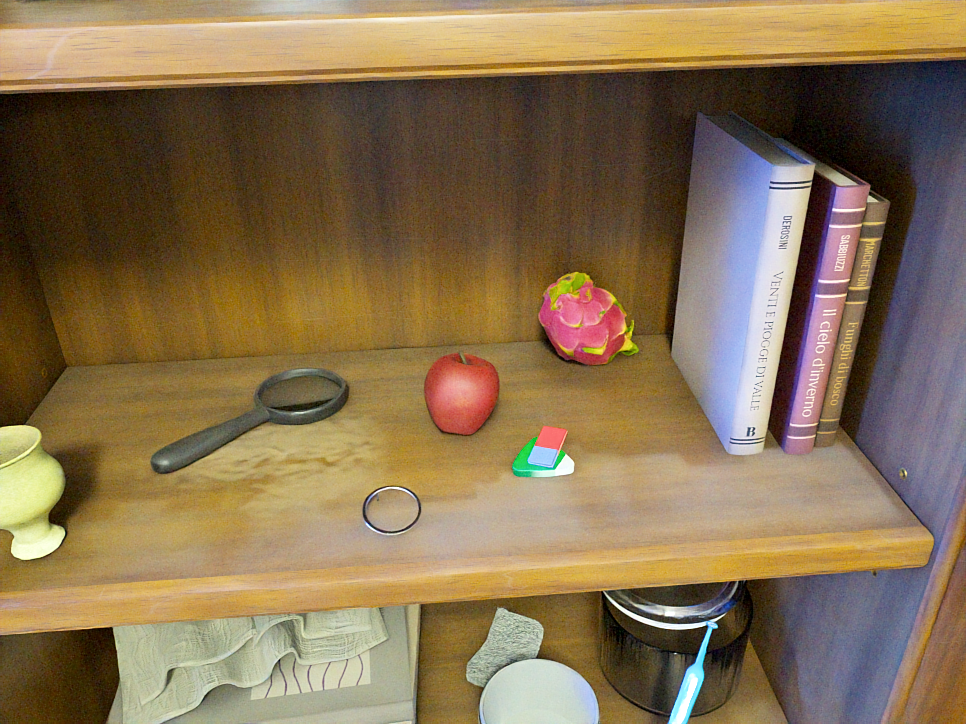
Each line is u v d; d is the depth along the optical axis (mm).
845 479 636
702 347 718
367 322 824
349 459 671
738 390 640
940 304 556
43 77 381
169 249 771
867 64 630
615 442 686
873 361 645
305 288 801
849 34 401
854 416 679
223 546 583
